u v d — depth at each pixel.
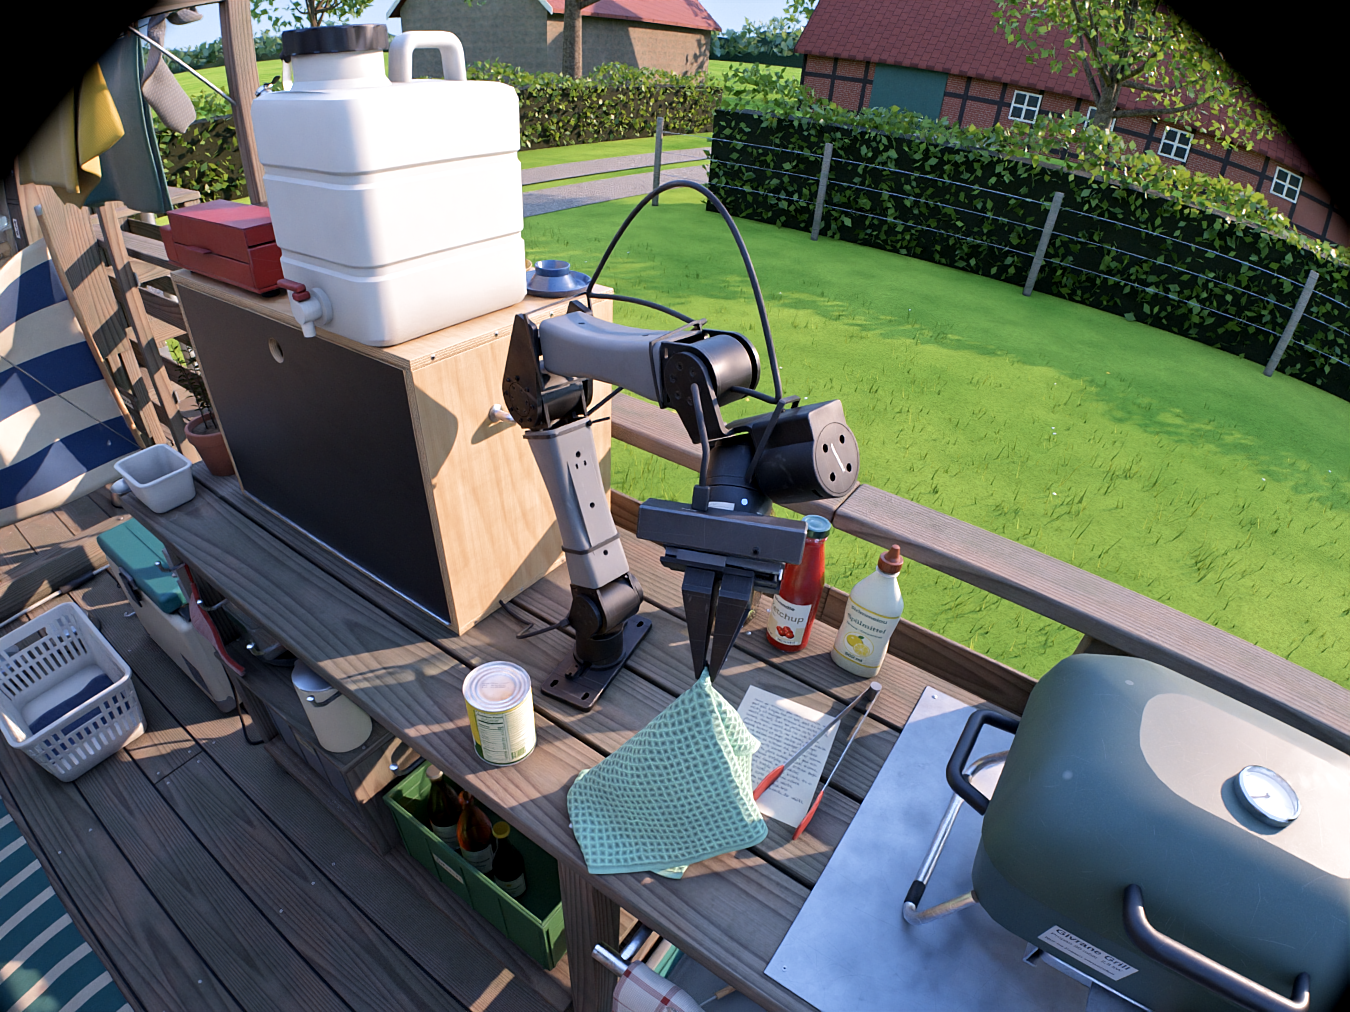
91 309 2.069
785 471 0.517
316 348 0.786
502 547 0.949
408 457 0.789
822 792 0.767
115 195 1.508
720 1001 1.353
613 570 0.814
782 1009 0.615
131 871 1.451
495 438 0.845
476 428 0.811
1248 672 0.730
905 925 0.678
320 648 0.921
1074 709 0.573
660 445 1.050
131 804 1.580
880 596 0.854
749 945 0.658
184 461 1.143
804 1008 0.615
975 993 0.626
